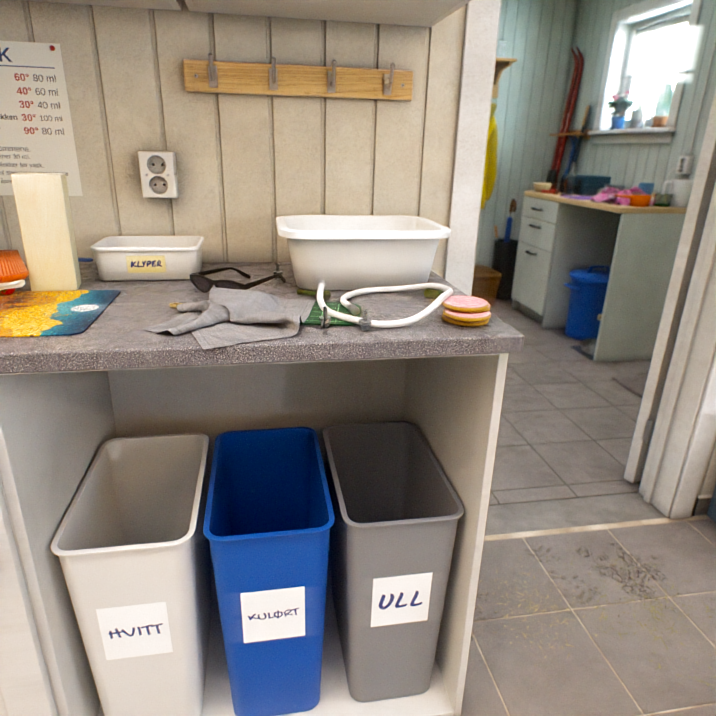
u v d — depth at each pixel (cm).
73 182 119.6
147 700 108.6
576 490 201.2
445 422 117.1
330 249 103.2
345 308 94.9
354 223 124.8
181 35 113.4
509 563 164.7
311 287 106.7
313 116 123.2
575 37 412.4
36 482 90.5
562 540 175.1
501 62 393.8
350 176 129.2
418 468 132.3
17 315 86.9
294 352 78.9
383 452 140.3
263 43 116.4
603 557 168.1
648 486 194.1
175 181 119.8
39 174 95.6
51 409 98.1
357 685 118.2
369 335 82.5
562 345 352.8
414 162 130.6
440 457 121.4
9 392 82.2
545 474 210.8
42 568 91.6
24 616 89.4
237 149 122.9
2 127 113.7
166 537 137.5
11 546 84.9
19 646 91.3
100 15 109.8
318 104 122.5
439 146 130.2
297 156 125.6
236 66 115.5
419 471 131.5
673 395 180.5
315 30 117.2
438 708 119.8
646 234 302.1
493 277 445.3
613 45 368.2
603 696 125.1
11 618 89.1
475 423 100.4
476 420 99.8
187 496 134.8
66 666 100.4
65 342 76.5
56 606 96.9
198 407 141.5
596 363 323.9
